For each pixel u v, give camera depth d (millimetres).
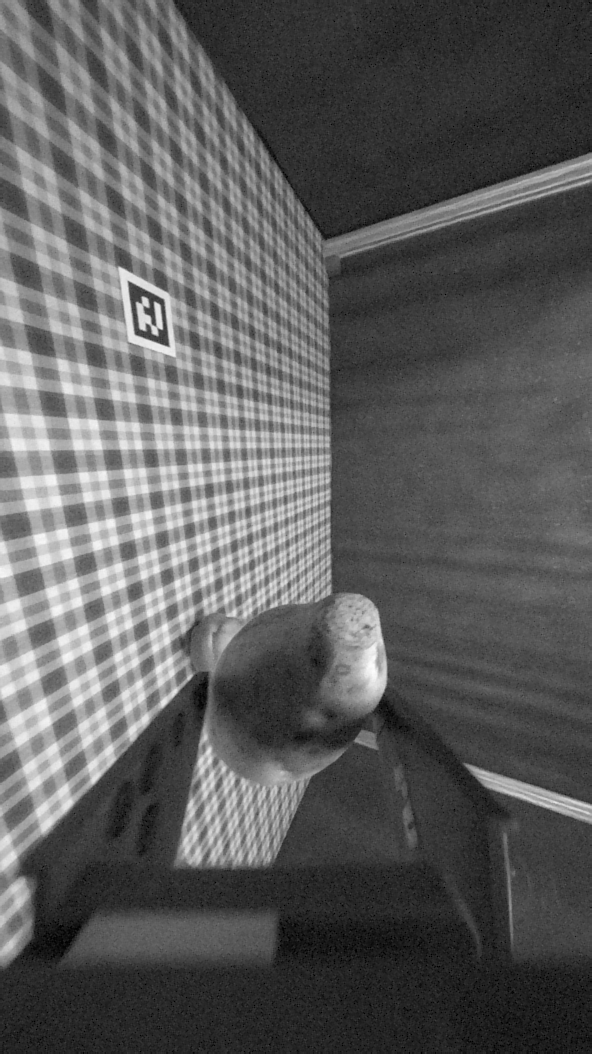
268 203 520
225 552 487
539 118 482
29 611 261
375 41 380
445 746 69
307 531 764
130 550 340
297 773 105
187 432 400
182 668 423
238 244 461
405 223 664
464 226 649
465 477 750
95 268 287
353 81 426
